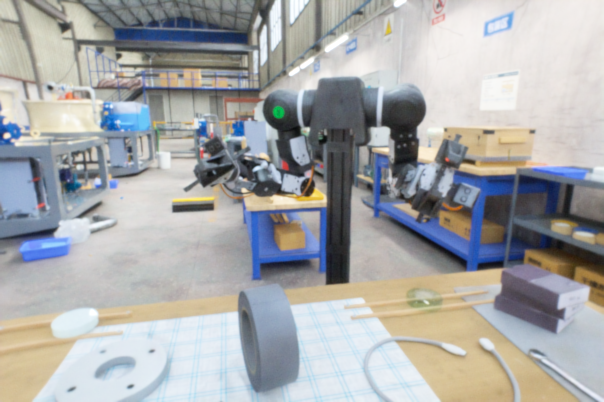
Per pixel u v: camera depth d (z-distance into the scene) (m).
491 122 3.274
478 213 2.491
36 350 0.556
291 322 0.432
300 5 10.956
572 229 2.245
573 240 1.986
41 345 0.563
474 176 2.506
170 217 4.237
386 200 4.663
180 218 4.192
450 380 0.486
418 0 4.367
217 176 0.769
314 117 0.888
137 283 2.556
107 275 2.686
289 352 0.423
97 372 0.486
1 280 2.627
